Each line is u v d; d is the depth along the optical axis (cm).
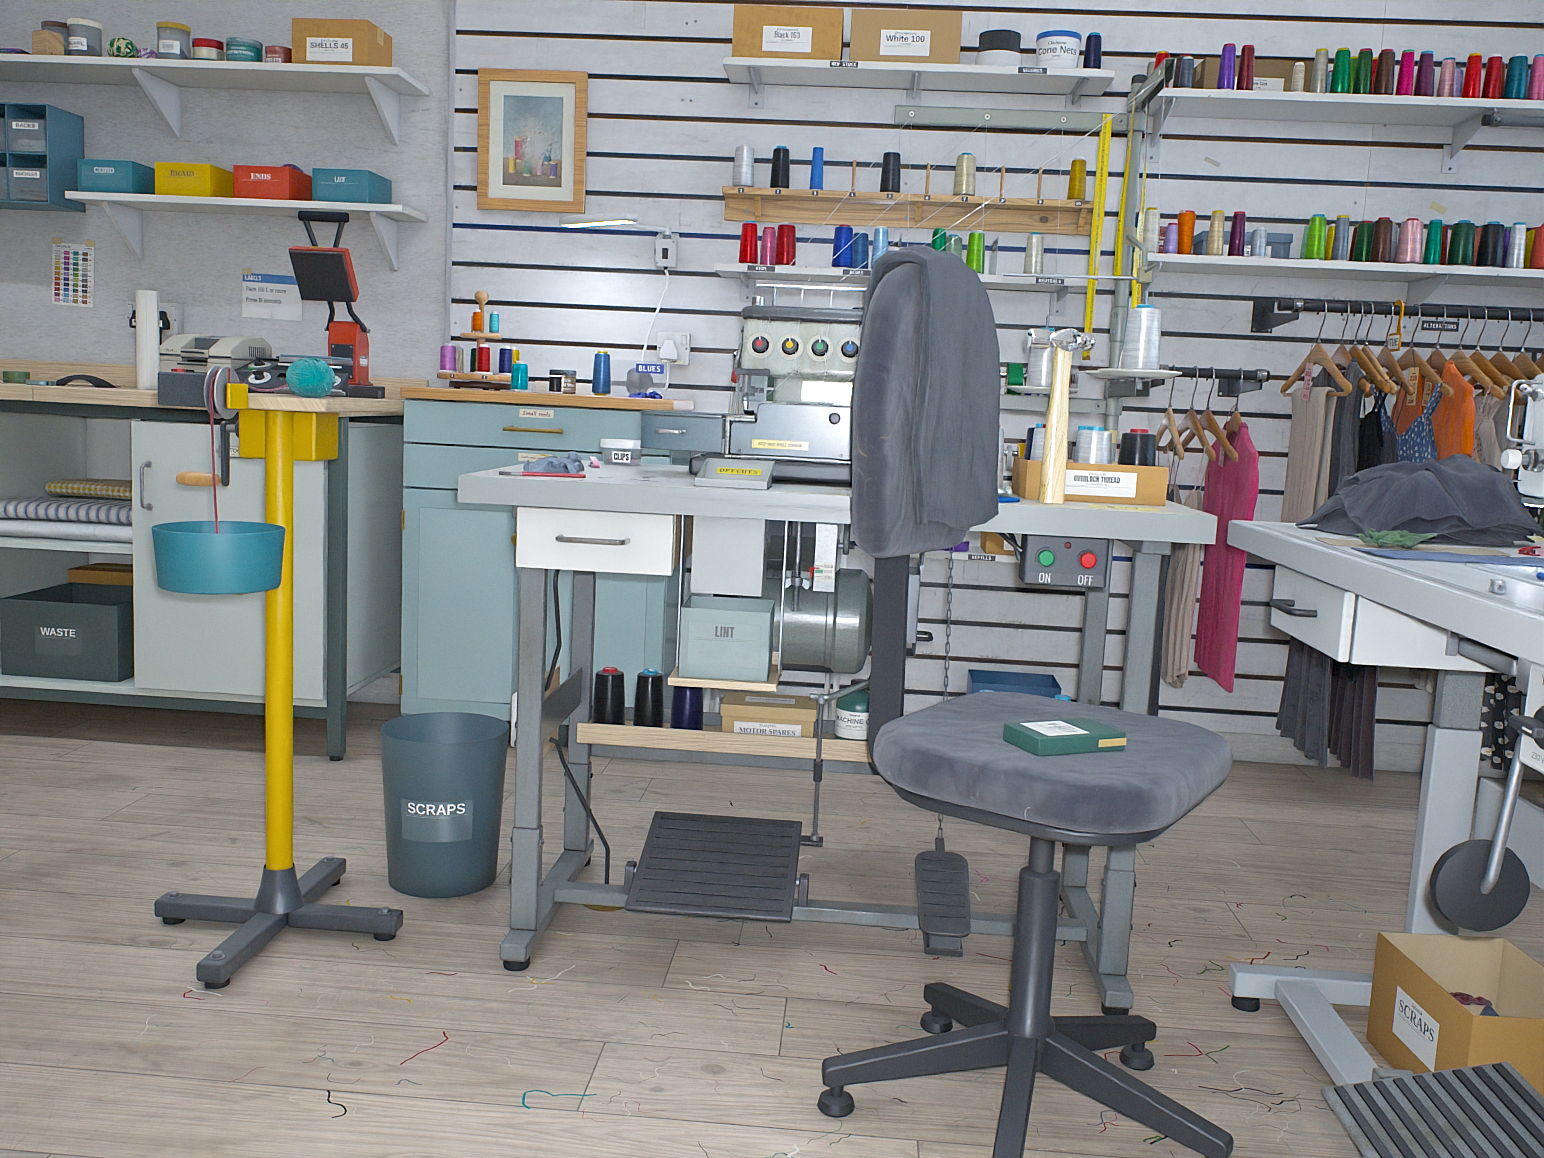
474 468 324.2
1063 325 346.2
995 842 280.0
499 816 241.5
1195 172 339.0
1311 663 317.1
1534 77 311.4
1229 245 321.0
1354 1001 204.1
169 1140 156.9
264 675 312.3
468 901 233.9
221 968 194.7
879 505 161.7
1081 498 201.8
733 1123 166.6
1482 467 186.5
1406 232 316.2
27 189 348.0
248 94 355.4
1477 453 302.4
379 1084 171.7
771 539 233.0
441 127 352.8
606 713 237.8
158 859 246.6
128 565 364.3
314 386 201.4
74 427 358.8
